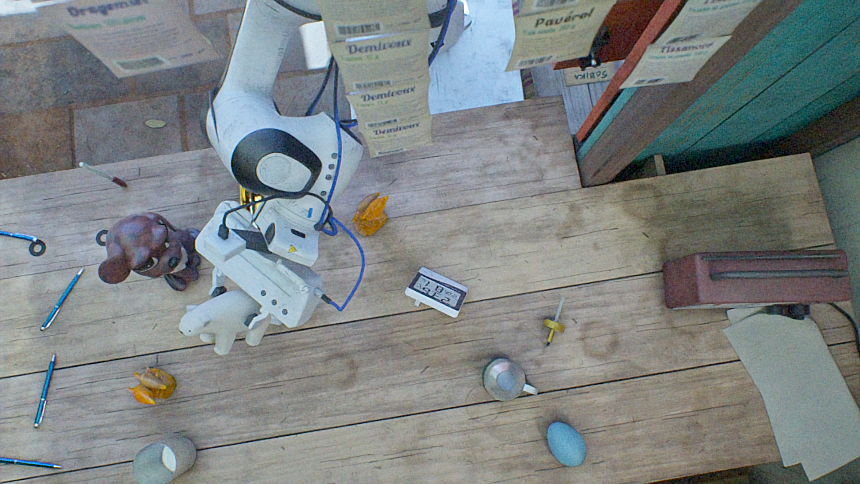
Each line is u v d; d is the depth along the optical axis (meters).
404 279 1.104
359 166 1.141
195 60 0.389
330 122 0.765
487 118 1.157
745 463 1.048
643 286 1.102
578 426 1.059
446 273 1.106
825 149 1.154
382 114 0.516
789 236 1.117
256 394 1.069
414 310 1.095
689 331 1.088
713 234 1.118
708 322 1.091
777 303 0.979
